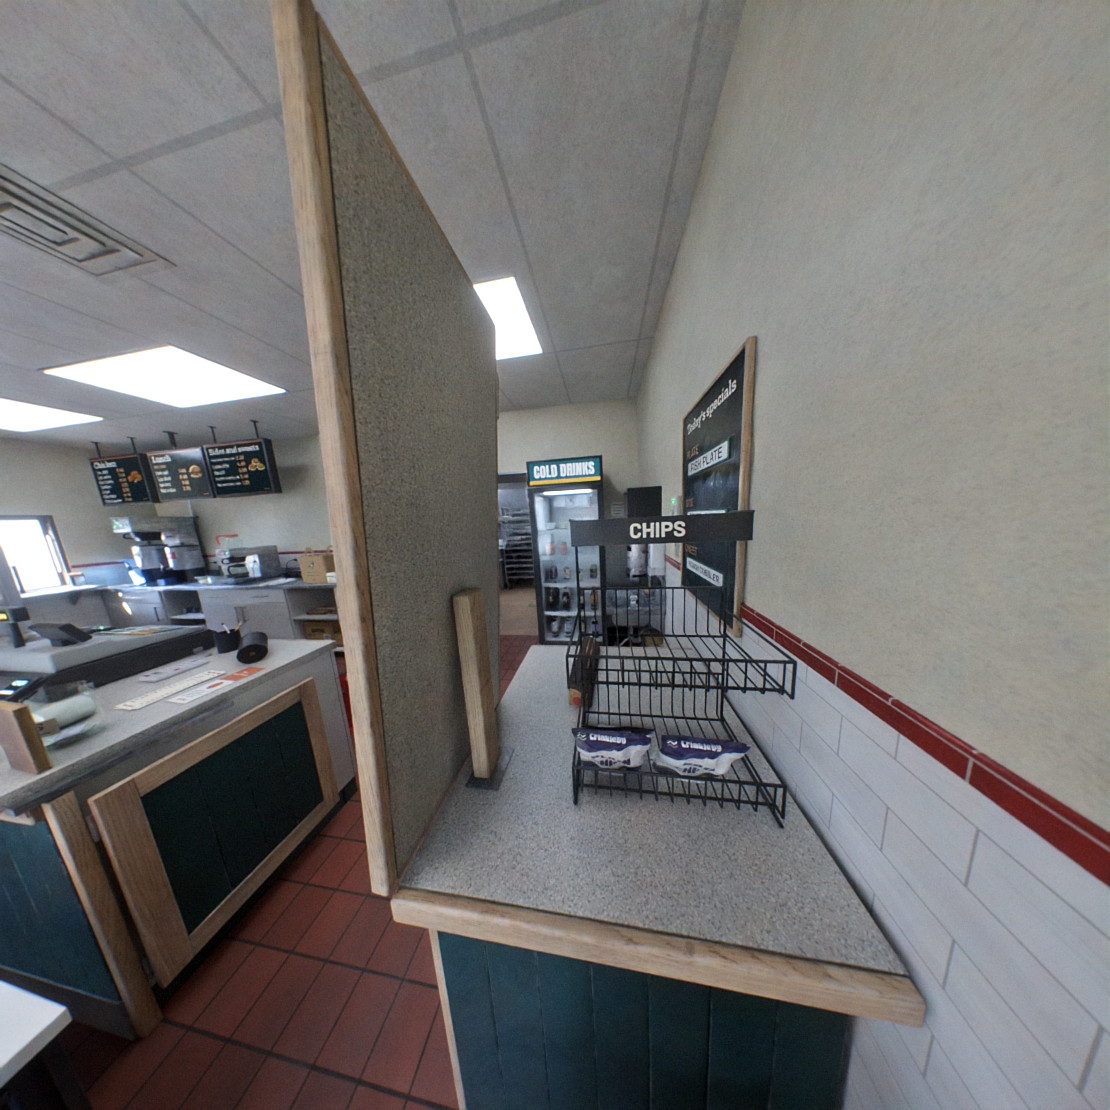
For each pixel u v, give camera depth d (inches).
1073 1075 8.28
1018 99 8.75
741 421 25.65
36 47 24.00
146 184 33.64
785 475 20.47
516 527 364.24
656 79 27.61
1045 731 8.61
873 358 13.63
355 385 11.87
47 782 25.28
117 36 23.68
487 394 24.65
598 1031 18.60
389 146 12.94
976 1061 10.53
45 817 25.14
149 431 110.30
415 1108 25.17
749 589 26.14
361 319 11.99
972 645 10.27
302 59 9.35
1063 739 8.27
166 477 115.59
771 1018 16.24
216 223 38.24
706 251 33.76
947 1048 11.45
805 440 18.35
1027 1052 9.20
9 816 24.89
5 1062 14.67
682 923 14.05
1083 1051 8.09
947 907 11.30
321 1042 28.66
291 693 43.13
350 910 38.47
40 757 25.46
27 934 29.25
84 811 27.00
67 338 58.12
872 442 13.82
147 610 124.33
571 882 15.86
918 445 11.81
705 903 14.72
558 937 13.95
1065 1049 8.41
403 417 14.74
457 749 22.66
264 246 41.64
